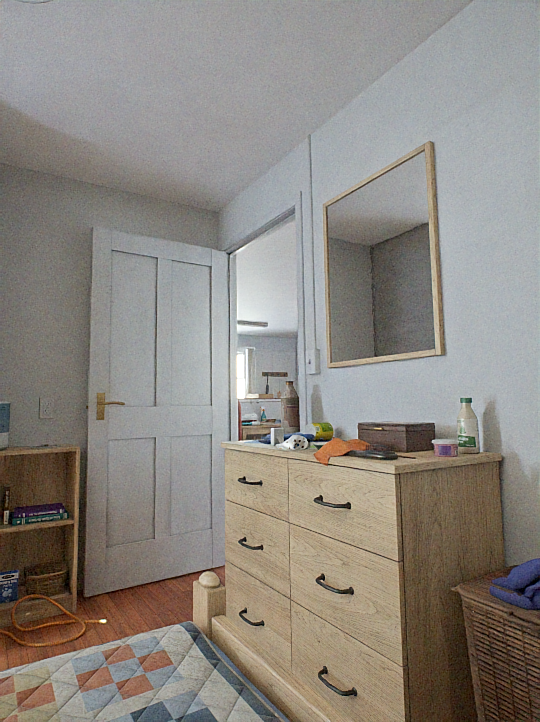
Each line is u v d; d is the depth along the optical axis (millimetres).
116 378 2662
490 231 1495
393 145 1870
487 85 1526
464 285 1568
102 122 2226
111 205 2879
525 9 1427
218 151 2496
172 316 2888
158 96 2046
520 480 1380
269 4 1586
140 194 2985
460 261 1585
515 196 1429
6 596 2209
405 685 1144
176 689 725
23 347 2548
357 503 1303
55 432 2592
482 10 1553
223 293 3091
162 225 3043
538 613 1023
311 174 2332
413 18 1653
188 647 846
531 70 1403
